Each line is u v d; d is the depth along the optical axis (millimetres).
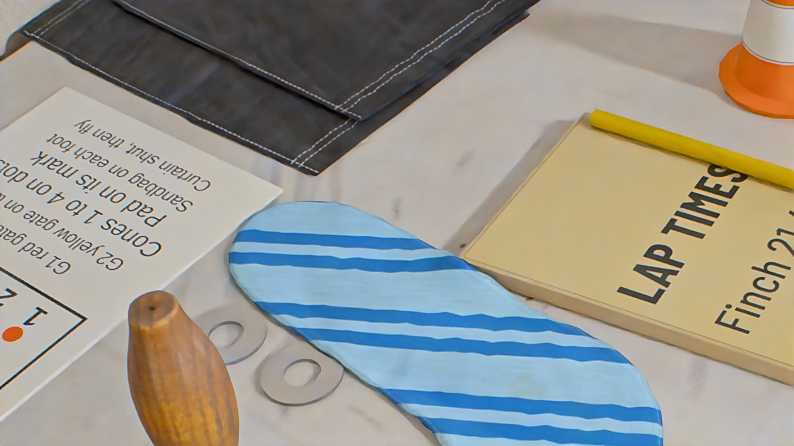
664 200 615
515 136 660
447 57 694
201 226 628
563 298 584
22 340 588
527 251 598
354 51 701
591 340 573
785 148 646
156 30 727
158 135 671
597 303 577
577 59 696
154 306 368
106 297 602
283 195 641
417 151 656
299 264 608
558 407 551
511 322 580
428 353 572
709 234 600
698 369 564
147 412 379
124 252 619
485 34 706
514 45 705
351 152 658
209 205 636
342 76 688
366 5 726
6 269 616
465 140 660
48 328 592
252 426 555
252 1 734
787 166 638
